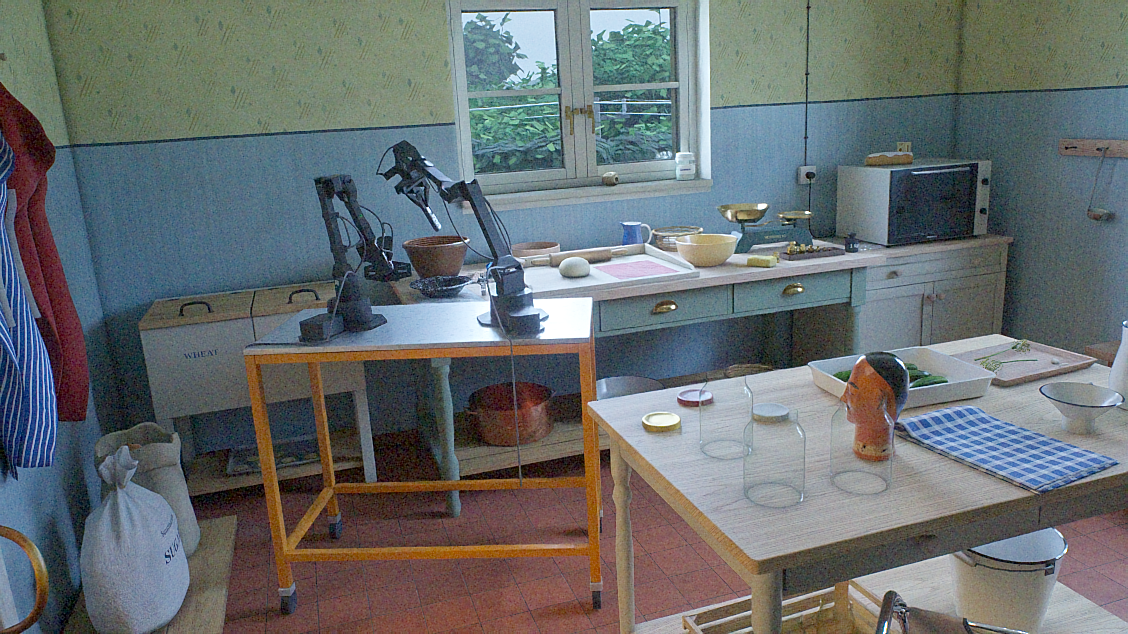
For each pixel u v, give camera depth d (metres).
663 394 1.905
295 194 3.298
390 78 3.316
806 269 3.168
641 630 1.979
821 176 4.045
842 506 1.344
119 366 3.232
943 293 3.747
